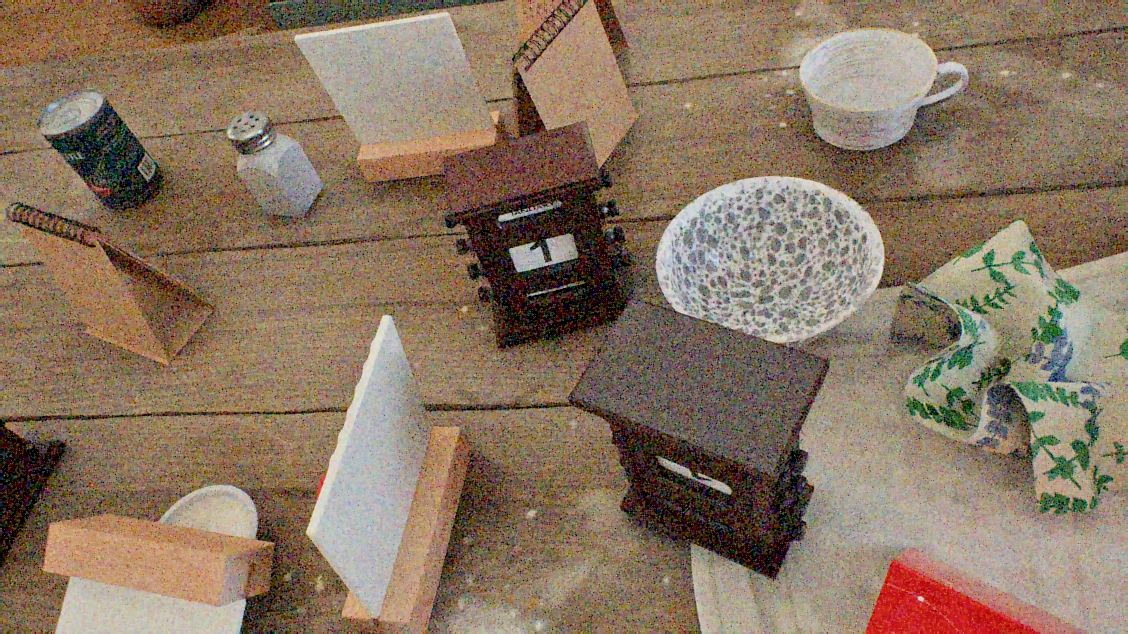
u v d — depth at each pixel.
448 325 0.687
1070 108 0.687
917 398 0.523
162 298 0.779
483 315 0.686
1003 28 0.760
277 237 0.798
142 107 0.989
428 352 0.674
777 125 0.747
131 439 0.685
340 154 0.856
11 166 0.970
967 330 0.496
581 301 0.651
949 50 0.758
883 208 0.665
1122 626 0.457
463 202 0.556
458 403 0.638
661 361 0.439
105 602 0.540
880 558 0.504
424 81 0.730
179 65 1.030
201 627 0.515
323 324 0.717
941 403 0.530
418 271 0.732
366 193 0.810
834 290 0.611
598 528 0.554
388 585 0.528
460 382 0.650
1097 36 0.729
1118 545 0.481
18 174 0.957
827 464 0.546
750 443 0.400
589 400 0.434
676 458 0.460
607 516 0.557
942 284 0.575
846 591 0.496
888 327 0.598
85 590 0.547
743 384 0.420
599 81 0.744
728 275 0.648
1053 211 0.629
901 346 0.587
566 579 0.537
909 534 0.509
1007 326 0.562
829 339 0.602
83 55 2.790
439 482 0.565
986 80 0.726
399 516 0.537
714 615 0.503
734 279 0.648
